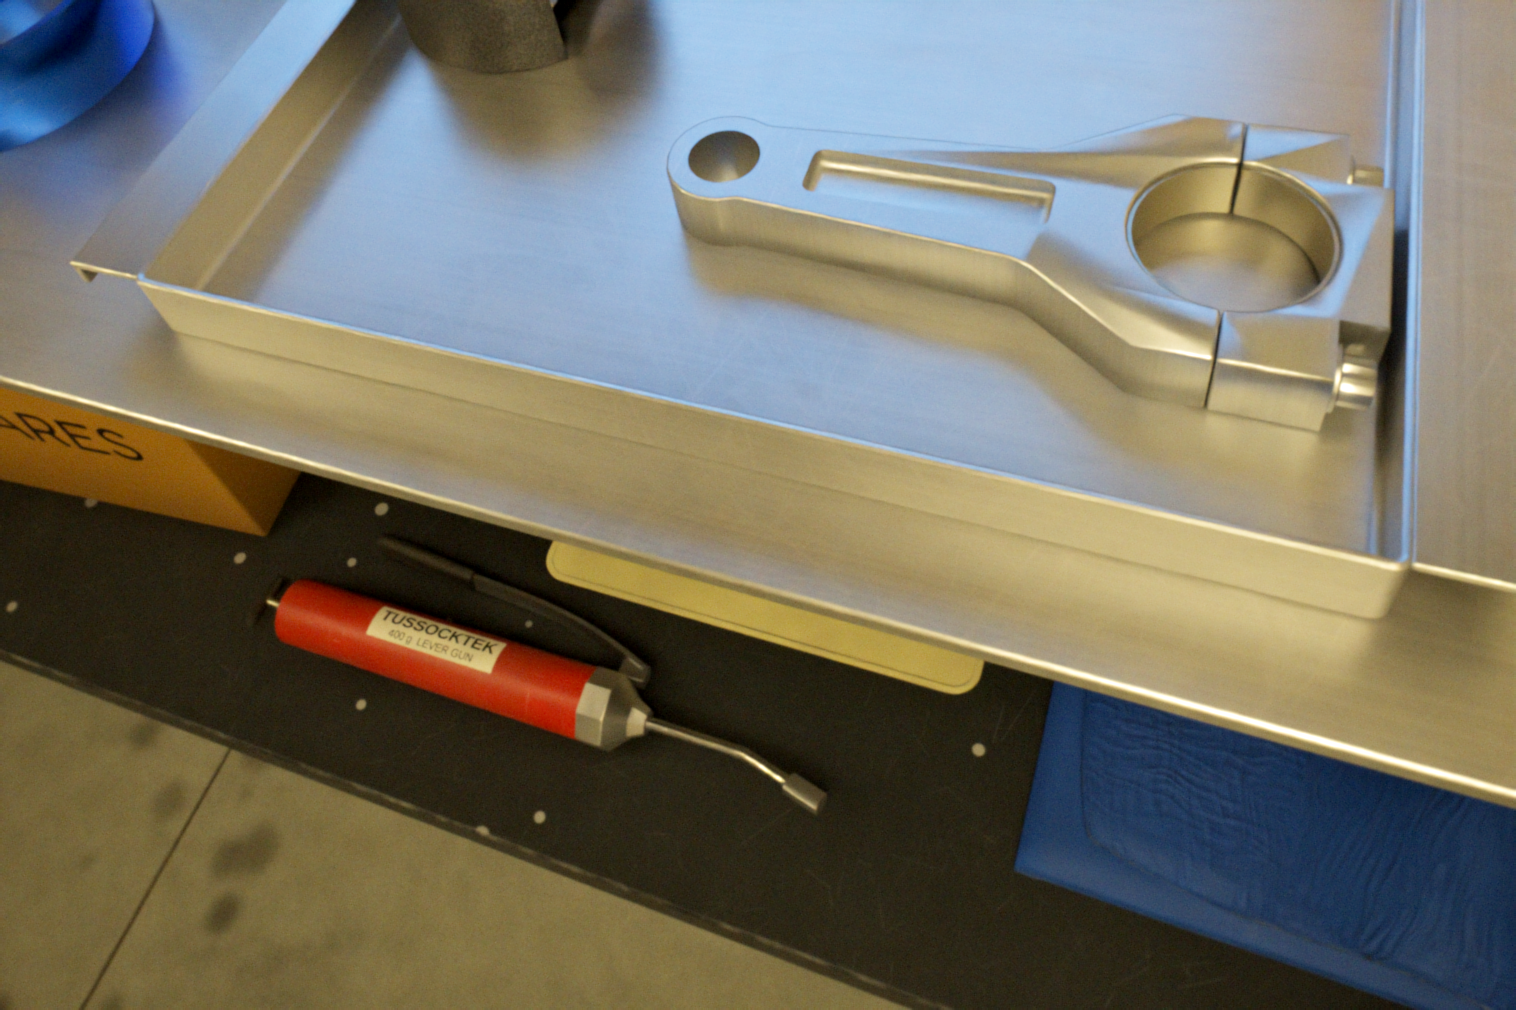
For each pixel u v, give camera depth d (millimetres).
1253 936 877
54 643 1207
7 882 1288
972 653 349
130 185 539
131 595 1227
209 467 1153
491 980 1150
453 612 1155
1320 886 878
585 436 414
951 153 429
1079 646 342
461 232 480
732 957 1128
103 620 1214
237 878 1250
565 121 511
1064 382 392
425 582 1180
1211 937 886
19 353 485
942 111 478
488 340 443
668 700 1066
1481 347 346
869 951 919
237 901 1235
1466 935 822
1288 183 398
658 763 1033
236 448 440
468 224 482
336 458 426
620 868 986
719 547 380
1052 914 914
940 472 354
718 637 1095
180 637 1187
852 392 403
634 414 394
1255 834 913
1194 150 411
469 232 479
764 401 406
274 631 1174
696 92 509
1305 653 330
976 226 406
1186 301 373
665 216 467
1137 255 418
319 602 1121
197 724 1128
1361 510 349
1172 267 413
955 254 405
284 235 496
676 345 427
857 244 423
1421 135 398
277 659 1155
